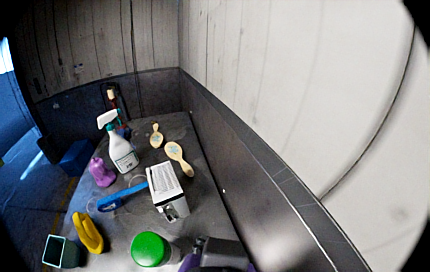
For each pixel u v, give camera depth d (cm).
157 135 62.8
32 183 73.4
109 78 125.8
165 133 70.8
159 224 30.1
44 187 81.4
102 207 26.9
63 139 130.9
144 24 106.2
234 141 25.9
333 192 7.2
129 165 44.7
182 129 75.1
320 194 8.5
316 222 8.4
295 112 10.8
